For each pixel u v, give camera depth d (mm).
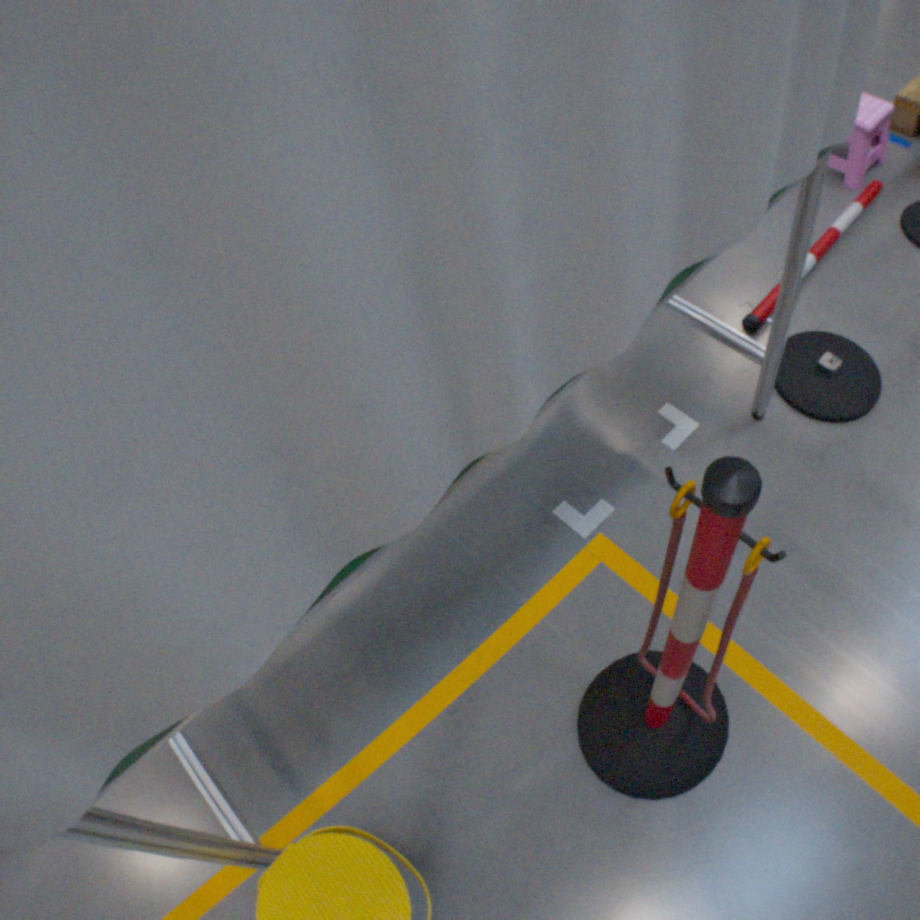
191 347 446
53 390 380
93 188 338
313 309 480
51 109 298
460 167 492
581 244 665
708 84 669
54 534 427
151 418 447
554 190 596
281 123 379
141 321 405
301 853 1064
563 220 630
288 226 425
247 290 443
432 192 500
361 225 473
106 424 421
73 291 359
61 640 490
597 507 1612
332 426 572
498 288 602
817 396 1634
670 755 1223
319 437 576
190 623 571
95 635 508
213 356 464
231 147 367
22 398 367
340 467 615
